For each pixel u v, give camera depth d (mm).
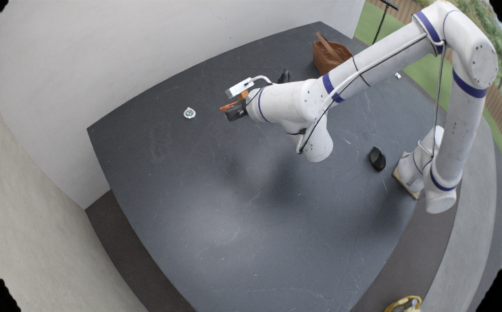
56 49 637
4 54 335
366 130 1042
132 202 749
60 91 793
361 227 765
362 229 760
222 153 901
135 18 893
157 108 1004
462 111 344
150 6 905
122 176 800
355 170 907
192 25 1198
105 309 623
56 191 1001
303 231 751
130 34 939
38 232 519
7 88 457
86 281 673
